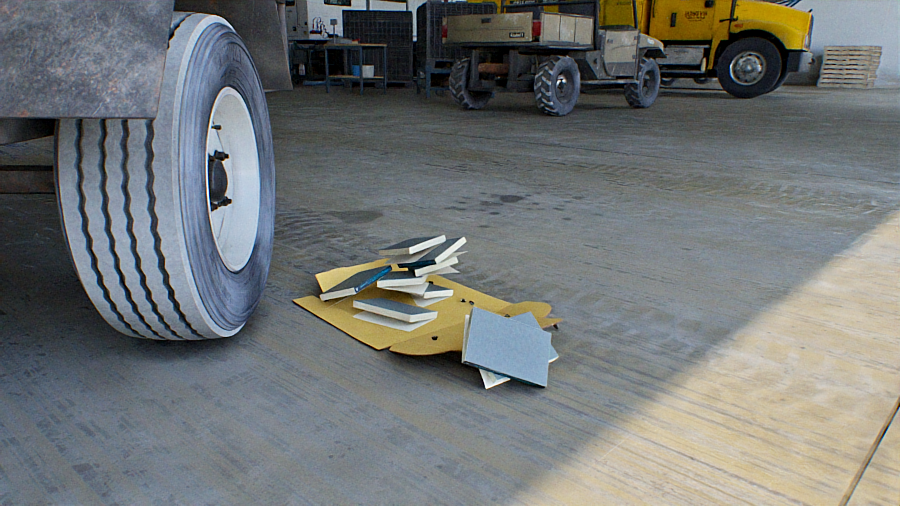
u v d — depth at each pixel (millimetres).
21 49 894
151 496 897
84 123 1039
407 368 1280
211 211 1329
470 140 4997
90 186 1039
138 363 1286
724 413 1130
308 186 3103
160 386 1197
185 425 1071
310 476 945
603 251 2094
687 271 1902
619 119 7050
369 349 1362
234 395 1169
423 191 3020
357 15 13523
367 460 984
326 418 1098
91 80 882
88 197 1042
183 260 1095
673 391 1204
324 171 3525
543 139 5124
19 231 2242
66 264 1893
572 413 1124
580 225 2425
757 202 2873
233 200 1525
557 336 1439
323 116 6944
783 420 1110
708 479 949
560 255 2044
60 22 911
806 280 1836
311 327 1470
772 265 1970
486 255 2034
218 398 1158
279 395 1171
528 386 1215
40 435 1038
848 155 4430
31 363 1281
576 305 1624
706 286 1776
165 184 1047
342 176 3381
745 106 9553
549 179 3372
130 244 1069
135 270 1092
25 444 1013
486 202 2801
